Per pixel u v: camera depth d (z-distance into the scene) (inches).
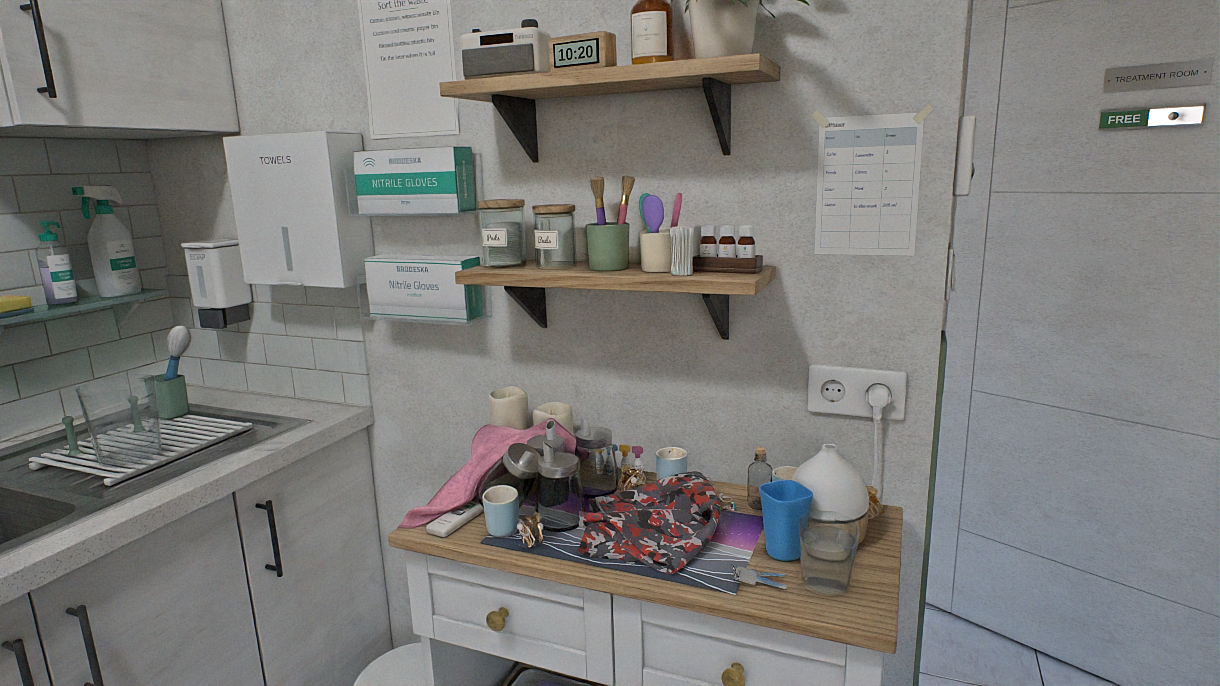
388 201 54.49
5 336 57.79
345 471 62.21
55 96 47.44
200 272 62.68
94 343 64.16
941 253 43.17
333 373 64.24
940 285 43.60
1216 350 65.31
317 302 63.03
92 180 63.12
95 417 63.20
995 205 77.09
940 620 88.55
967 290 80.88
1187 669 71.48
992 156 76.45
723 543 42.59
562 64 44.34
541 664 43.61
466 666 52.45
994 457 81.95
